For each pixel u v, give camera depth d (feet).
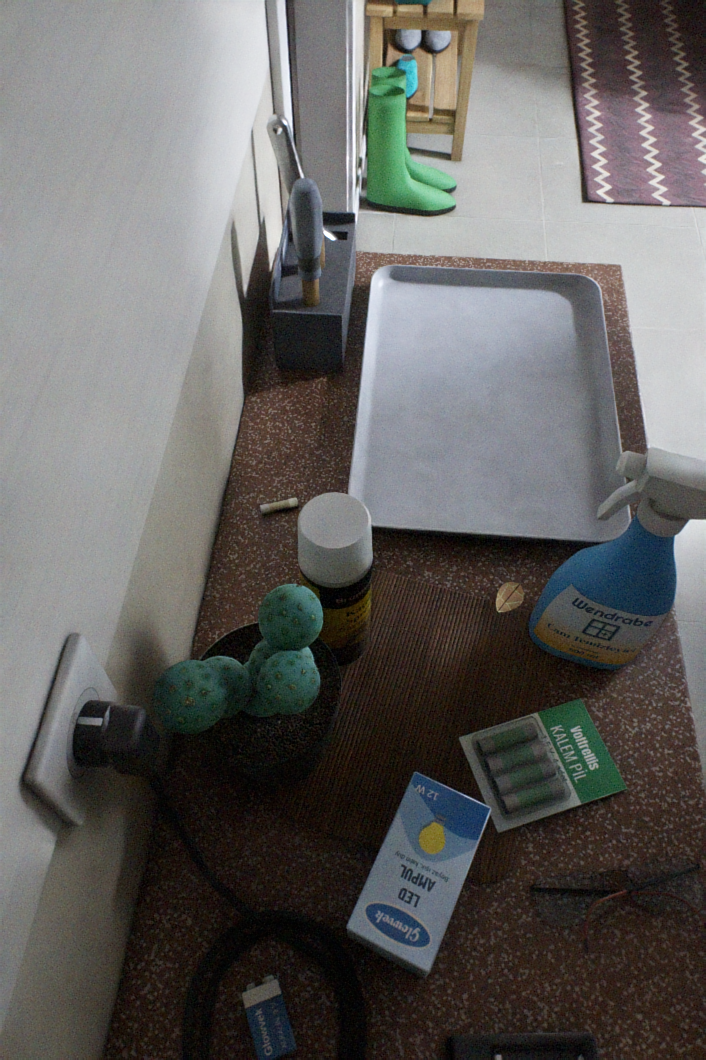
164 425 2.026
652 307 7.470
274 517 2.733
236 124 2.613
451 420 2.959
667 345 7.192
